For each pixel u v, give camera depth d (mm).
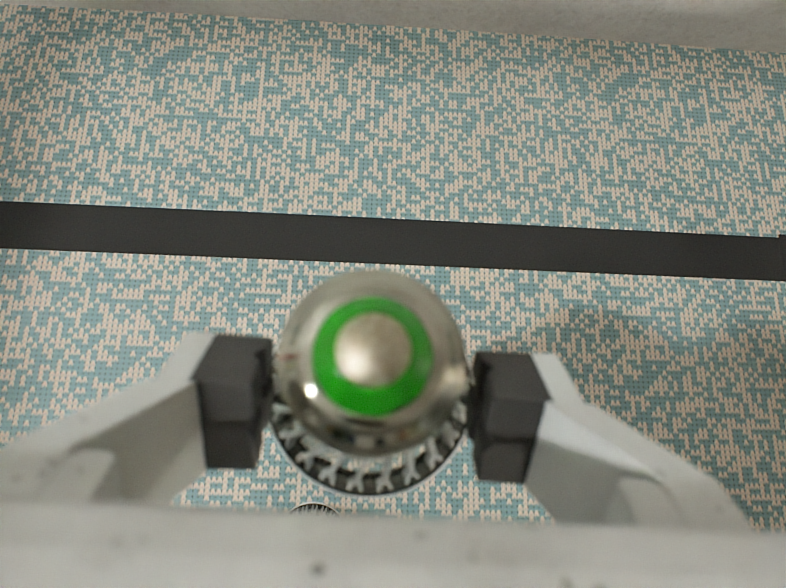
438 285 372
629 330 373
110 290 357
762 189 408
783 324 382
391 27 423
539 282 378
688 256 390
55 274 357
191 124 391
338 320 64
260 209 378
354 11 485
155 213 372
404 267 374
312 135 395
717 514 60
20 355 342
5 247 359
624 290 380
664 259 388
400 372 61
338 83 407
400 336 62
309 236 375
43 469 59
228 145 389
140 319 353
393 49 418
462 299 371
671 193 402
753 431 361
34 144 379
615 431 74
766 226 401
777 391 369
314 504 330
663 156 410
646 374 366
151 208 373
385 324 62
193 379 78
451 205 388
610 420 77
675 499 62
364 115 402
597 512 75
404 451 69
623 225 393
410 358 62
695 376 368
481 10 480
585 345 368
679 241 392
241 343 89
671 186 404
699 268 388
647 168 406
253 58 408
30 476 57
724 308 382
